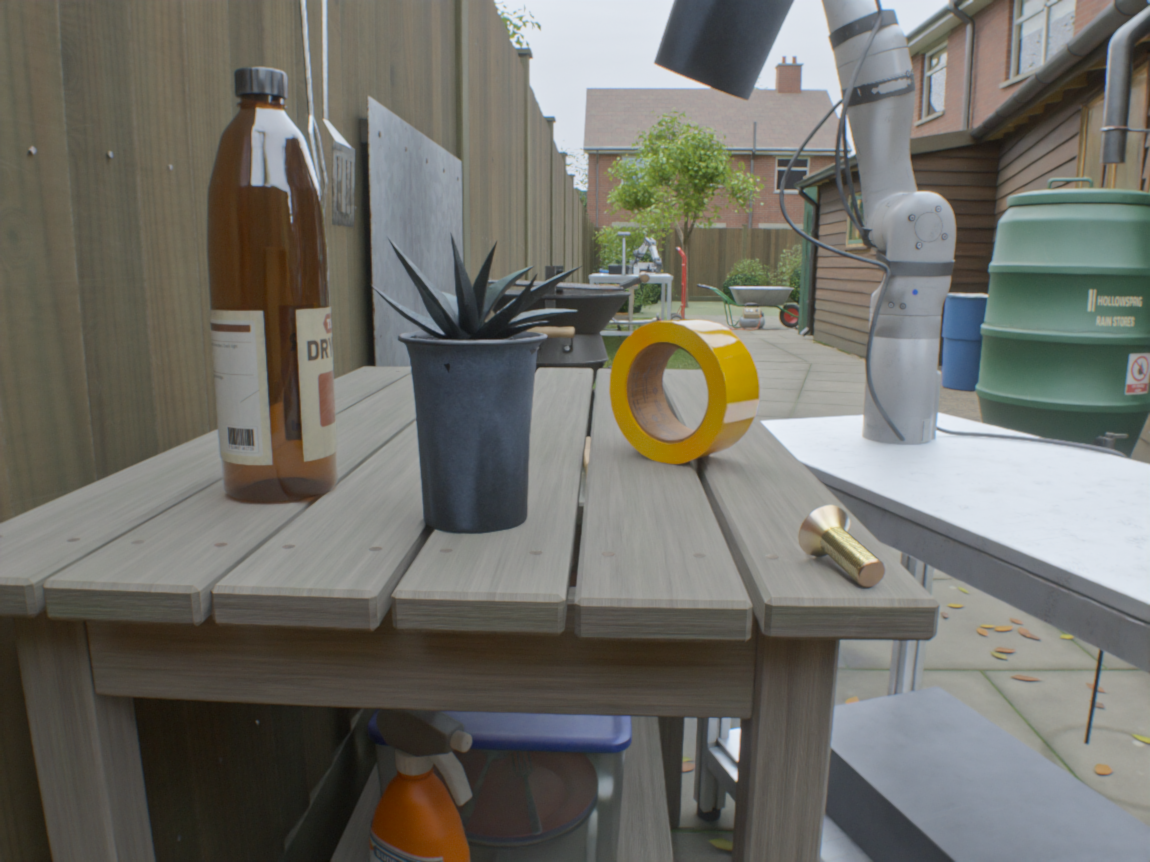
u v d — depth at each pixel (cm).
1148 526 75.1
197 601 40.9
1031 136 580.0
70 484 61.7
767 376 682.1
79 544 46.5
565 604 41.7
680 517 52.8
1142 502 83.0
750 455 70.1
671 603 39.7
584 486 148.0
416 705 47.0
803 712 45.7
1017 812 96.2
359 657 46.6
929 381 109.4
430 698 46.8
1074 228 234.2
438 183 185.7
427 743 71.1
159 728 74.8
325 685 47.0
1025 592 69.0
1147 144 319.2
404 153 154.0
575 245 1050.5
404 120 165.1
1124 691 173.2
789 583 41.8
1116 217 230.3
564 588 41.7
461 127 217.1
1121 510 80.2
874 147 108.1
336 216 106.3
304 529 49.8
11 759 54.9
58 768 48.5
